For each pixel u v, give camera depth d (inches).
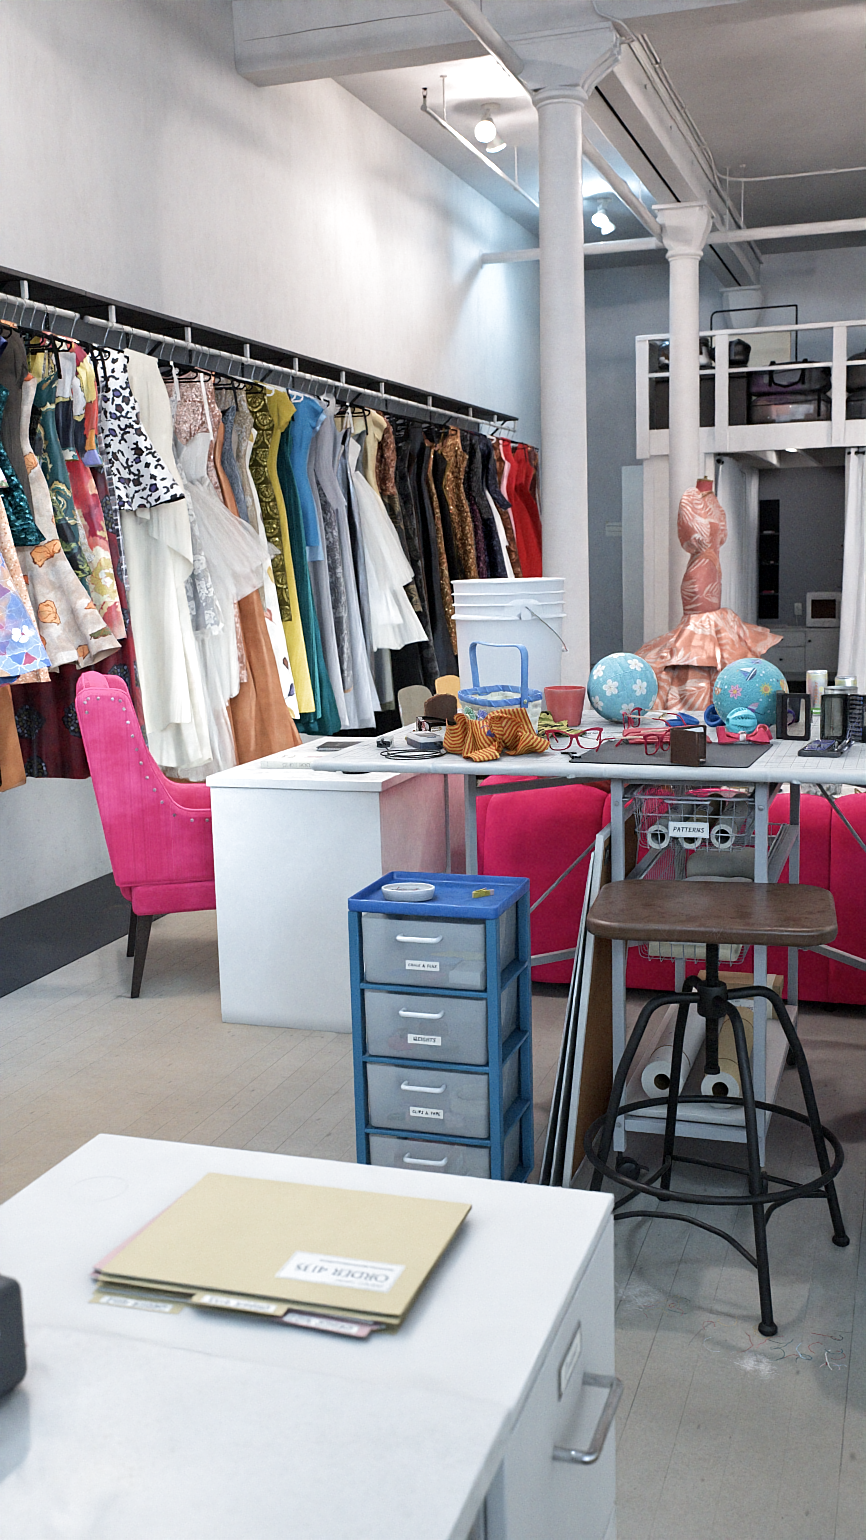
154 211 261.86
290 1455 40.68
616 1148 124.19
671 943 120.47
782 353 509.43
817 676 145.34
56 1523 38.07
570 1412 52.37
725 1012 104.48
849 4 262.57
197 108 276.29
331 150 338.46
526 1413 46.21
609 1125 107.50
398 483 339.08
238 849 166.07
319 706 283.95
